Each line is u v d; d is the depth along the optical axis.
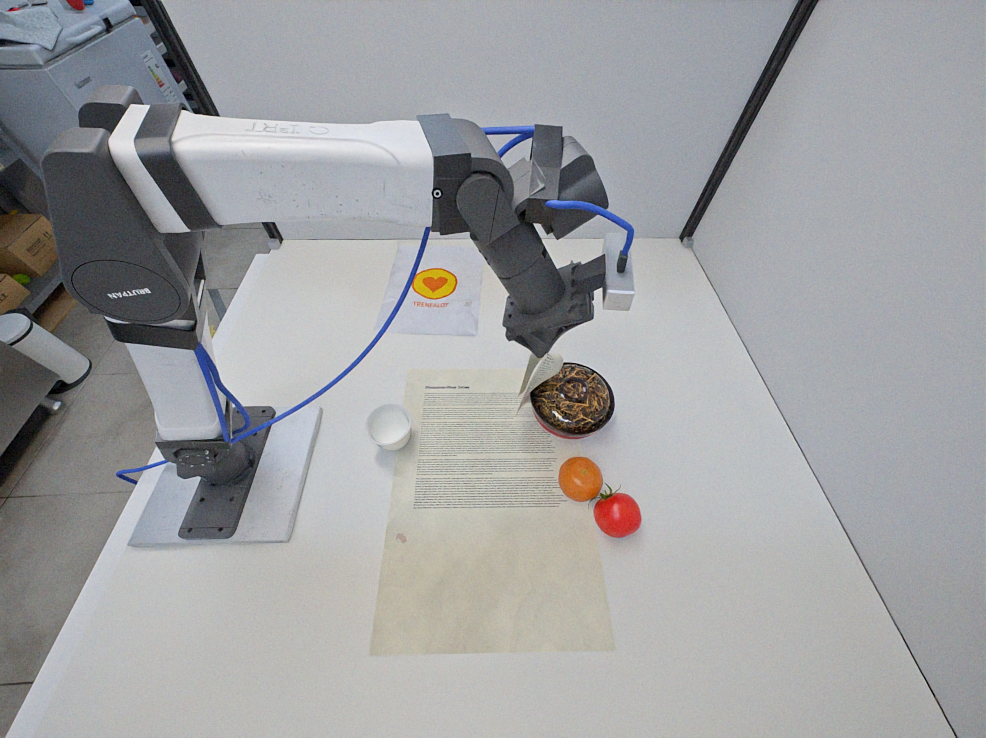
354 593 0.472
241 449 0.521
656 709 0.413
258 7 0.555
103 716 0.403
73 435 1.409
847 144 0.513
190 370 0.347
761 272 0.672
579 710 0.411
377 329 0.720
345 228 0.864
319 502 0.536
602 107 0.676
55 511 1.251
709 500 0.546
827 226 0.544
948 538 0.409
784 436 0.608
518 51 0.607
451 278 0.806
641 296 0.791
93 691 0.414
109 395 1.511
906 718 0.412
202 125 0.225
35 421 1.440
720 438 0.604
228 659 0.432
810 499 0.549
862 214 0.495
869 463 0.490
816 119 0.559
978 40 0.378
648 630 0.454
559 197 0.315
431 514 0.528
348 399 0.635
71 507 1.259
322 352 0.691
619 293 0.334
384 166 0.249
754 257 0.688
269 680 0.422
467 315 0.741
